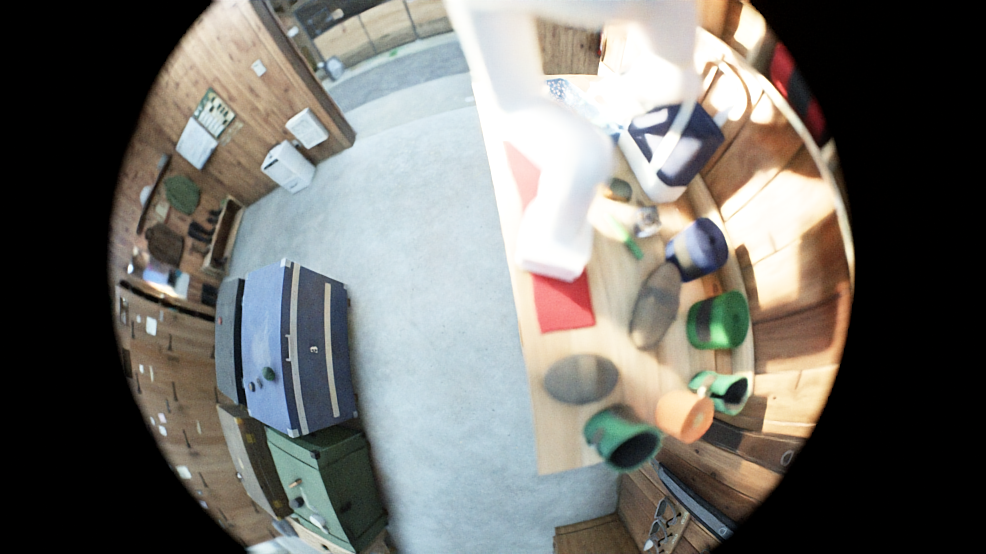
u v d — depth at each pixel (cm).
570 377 34.8
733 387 21.0
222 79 57.6
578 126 19.5
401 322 135.6
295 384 76.9
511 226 48.3
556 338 39.6
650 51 11.8
